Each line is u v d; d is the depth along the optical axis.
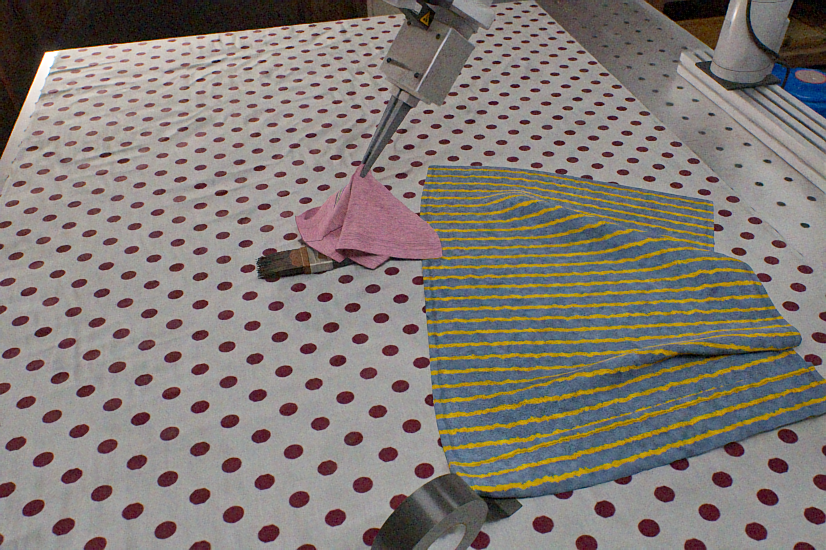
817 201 0.941
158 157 1.051
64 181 1.004
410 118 1.133
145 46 1.374
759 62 1.091
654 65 1.283
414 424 0.667
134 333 0.766
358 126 1.115
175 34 3.385
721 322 0.760
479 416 0.668
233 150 1.064
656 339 0.742
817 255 0.853
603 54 1.316
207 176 1.008
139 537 0.583
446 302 0.791
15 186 0.996
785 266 0.837
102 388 0.707
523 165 1.019
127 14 3.600
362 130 1.105
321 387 0.704
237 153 1.057
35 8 2.781
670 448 0.633
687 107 1.150
